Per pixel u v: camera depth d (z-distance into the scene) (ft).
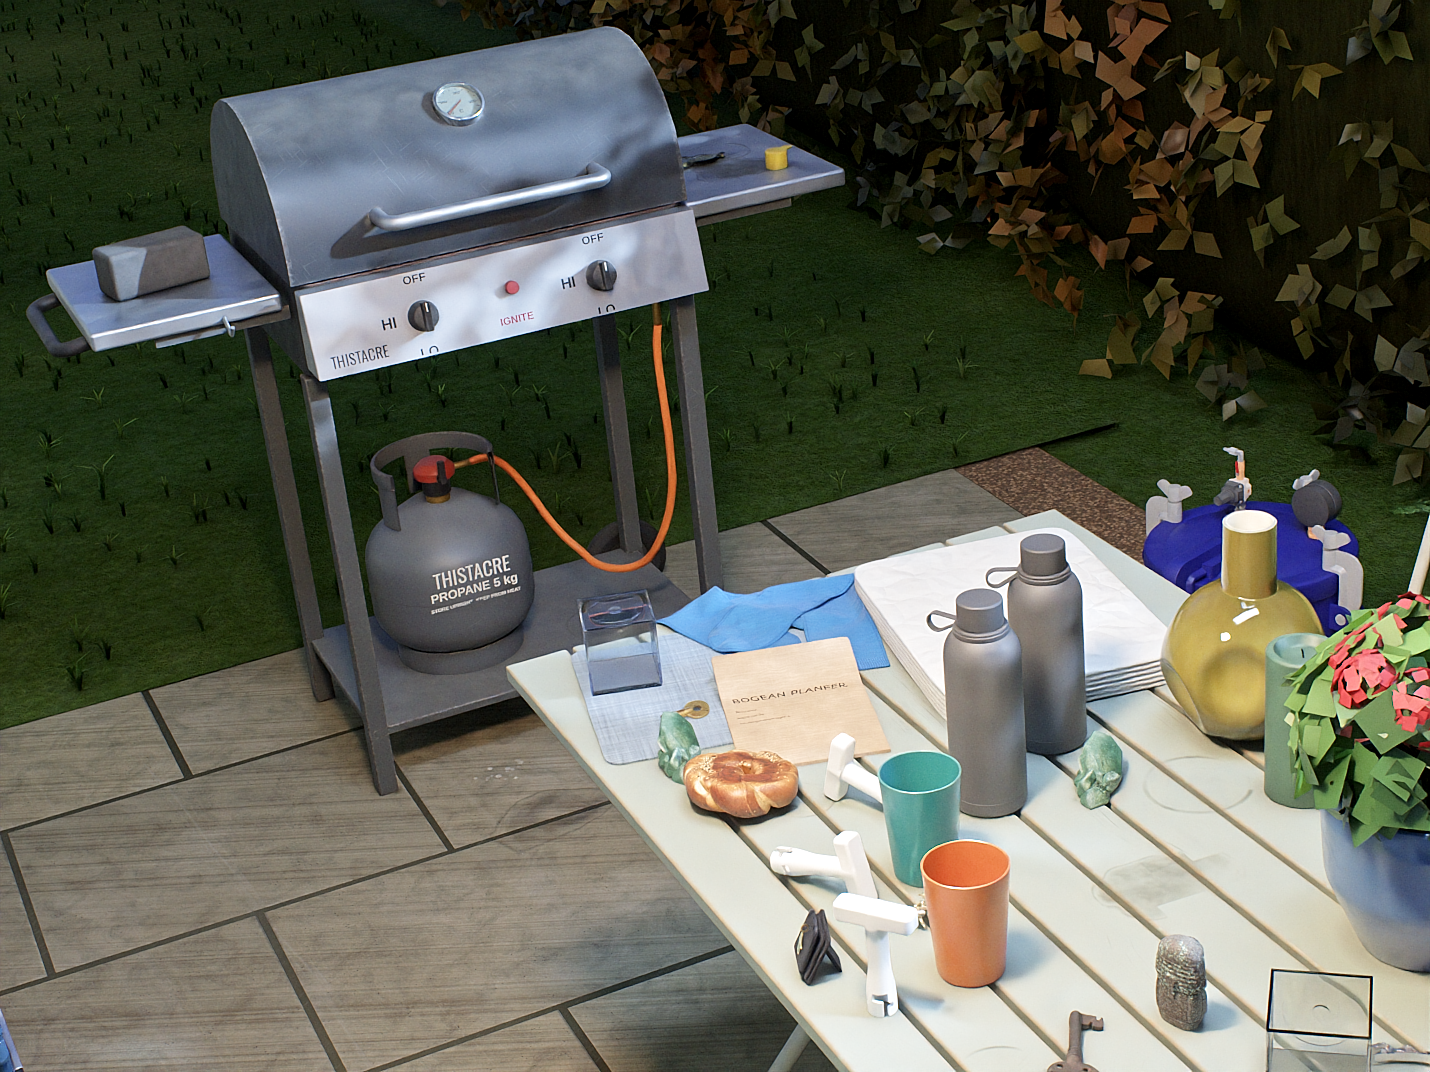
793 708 7.803
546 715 7.976
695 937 10.810
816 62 20.817
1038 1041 6.115
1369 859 6.040
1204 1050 6.019
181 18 30.828
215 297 11.091
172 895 11.545
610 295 11.482
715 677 7.974
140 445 17.160
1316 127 14.504
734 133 12.920
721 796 7.152
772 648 8.069
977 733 6.983
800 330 18.107
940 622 8.072
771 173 12.138
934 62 19.080
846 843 6.657
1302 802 6.993
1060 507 14.772
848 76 20.404
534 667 8.292
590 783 12.157
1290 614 7.192
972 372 16.967
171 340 10.989
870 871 6.914
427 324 11.034
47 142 25.828
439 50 28.230
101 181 24.097
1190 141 14.579
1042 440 15.714
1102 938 6.503
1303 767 6.023
